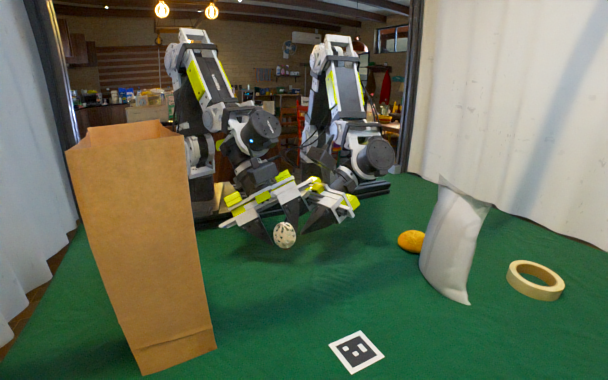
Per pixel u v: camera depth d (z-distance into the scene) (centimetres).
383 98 633.0
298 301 47.2
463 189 97.5
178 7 470.4
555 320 40.4
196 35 59.5
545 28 64.9
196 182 70.2
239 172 54.0
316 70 71.8
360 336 39.9
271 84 724.3
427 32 100.0
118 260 25.9
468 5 82.9
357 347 38.0
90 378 30.1
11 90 44.3
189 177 68.4
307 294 49.0
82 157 21.4
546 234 68.7
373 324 42.2
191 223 29.3
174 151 26.0
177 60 58.6
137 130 38.3
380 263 58.1
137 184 25.1
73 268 50.5
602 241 61.3
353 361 35.7
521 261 53.0
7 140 43.4
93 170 22.3
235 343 38.1
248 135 49.3
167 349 32.3
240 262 57.4
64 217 62.6
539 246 62.8
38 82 55.6
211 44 60.1
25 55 49.8
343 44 64.9
